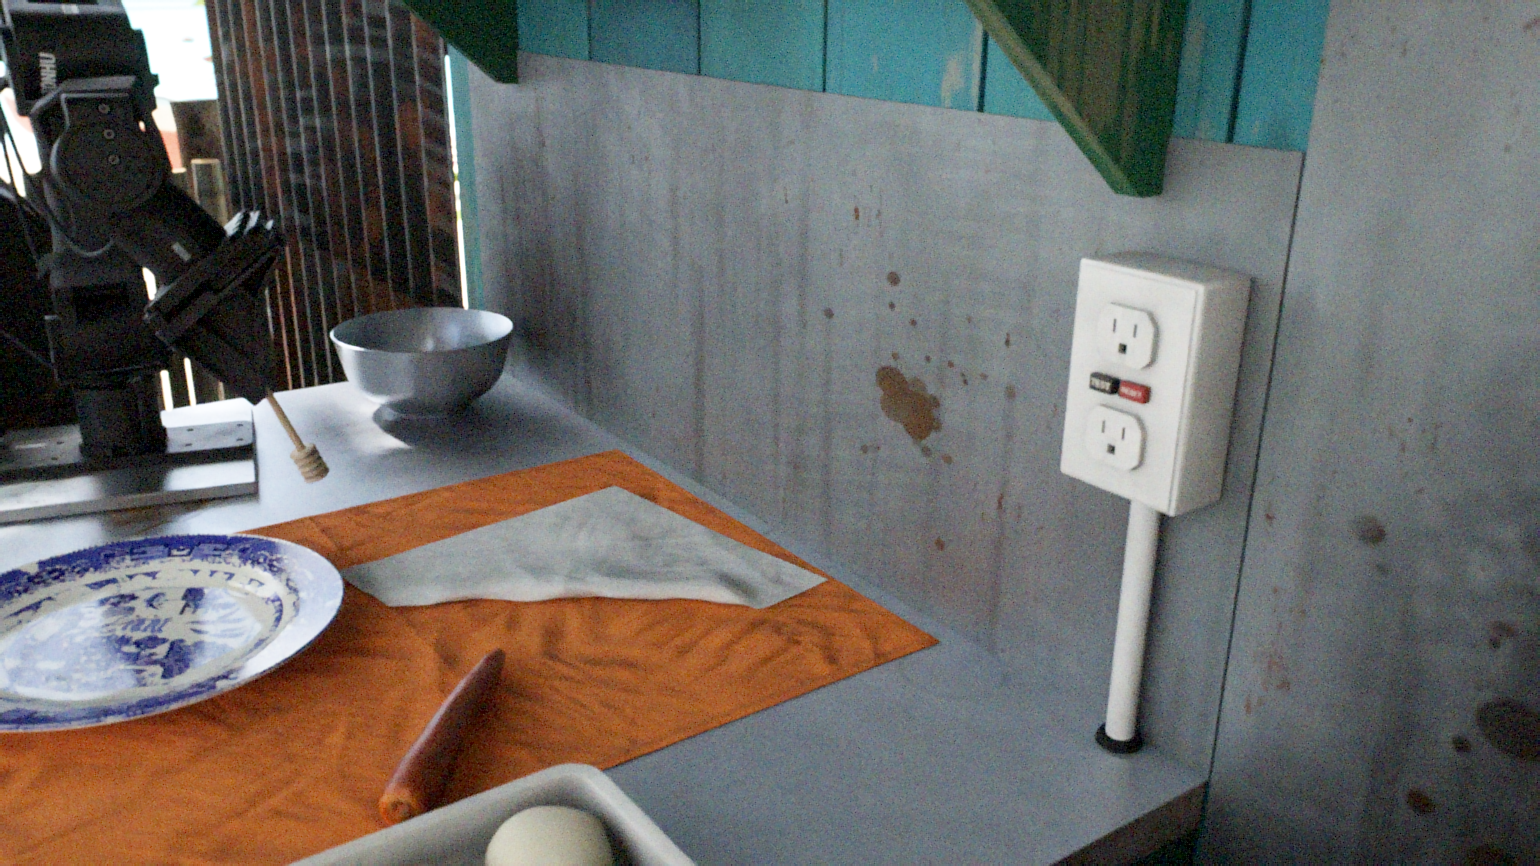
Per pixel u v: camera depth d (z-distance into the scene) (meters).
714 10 0.954
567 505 1.043
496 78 1.221
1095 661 0.757
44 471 1.055
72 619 0.838
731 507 1.050
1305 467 0.621
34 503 1.005
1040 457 0.762
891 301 0.846
